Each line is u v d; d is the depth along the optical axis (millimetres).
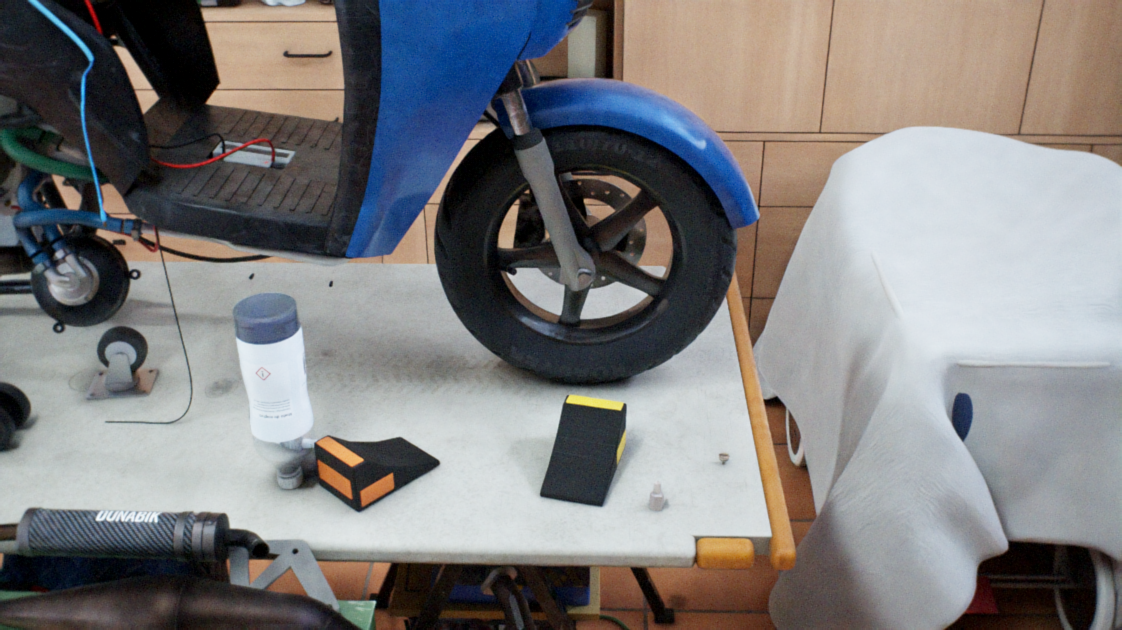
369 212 1512
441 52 1416
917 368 1984
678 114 1617
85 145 1521
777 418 3085
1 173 1612
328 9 2664
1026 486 2115
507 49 1461
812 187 2801
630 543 1508
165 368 1893
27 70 1461
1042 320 2027
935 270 2266
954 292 2169
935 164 2469
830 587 2189
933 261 2301
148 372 1875
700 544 1507
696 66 2666
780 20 2607
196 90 1830
